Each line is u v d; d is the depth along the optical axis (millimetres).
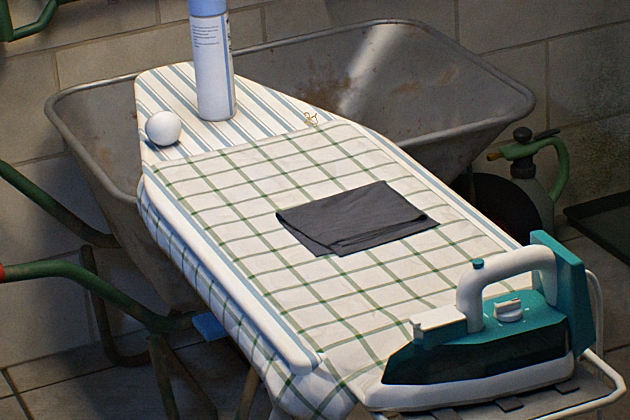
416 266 2146
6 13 3355
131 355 3720
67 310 3718
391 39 3664
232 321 2129
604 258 3954
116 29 3526
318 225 2245
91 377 3651
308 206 2293
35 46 3471
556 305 1935
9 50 3452
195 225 2291
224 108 2582
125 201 2990
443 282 2105
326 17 3706
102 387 3613
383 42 3668
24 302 3670
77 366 3695
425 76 3536
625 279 3861
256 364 2058
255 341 2066
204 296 2218
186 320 3188
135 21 3536
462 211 2272
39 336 3714
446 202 2298
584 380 1927
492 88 3362
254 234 2254
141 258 3200
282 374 1991
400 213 2258
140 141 2558
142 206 2440
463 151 3202
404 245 2198
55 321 3716
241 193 2365
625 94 4096
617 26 4015
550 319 1913
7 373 3695
